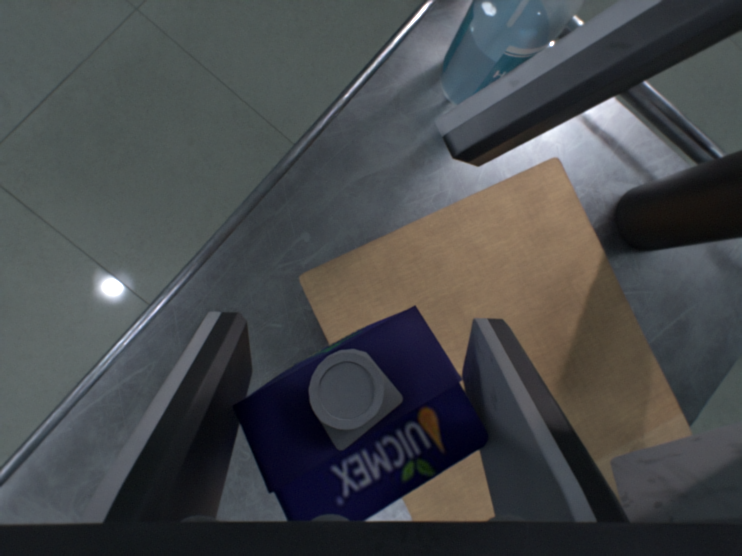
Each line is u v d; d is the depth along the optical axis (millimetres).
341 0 1297
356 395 88
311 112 1270
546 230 415
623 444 412
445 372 96
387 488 92
